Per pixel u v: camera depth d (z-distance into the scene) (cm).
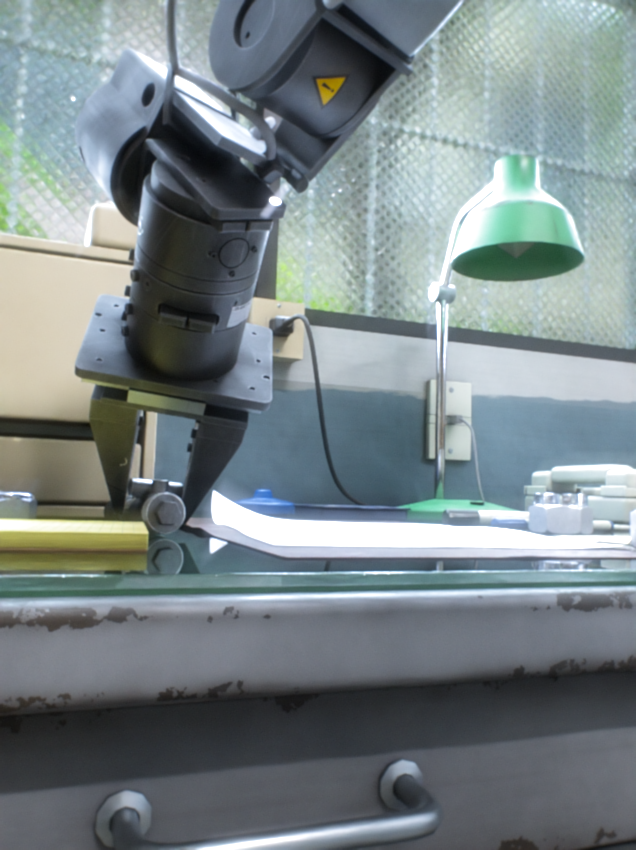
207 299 34.7
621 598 28.7
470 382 109.4
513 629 26.7
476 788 28.0
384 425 103.7
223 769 24.7
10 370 49.5
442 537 46.1
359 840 22.4
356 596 25.0
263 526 49.5
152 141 34.1
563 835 29.2
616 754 30.5
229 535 42.5
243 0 30.4
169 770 24.0
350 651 24.4
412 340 106.4
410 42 30.0
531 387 113.3
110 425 39.5
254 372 39.9
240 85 30.0
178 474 92.8
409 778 26.2
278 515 83.4
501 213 78.3
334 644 24.2
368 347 103.8
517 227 77.0
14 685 20.7
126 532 31.3
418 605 25.5
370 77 31.6
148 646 22.1
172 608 22.5
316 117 32.2
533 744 29.1
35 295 50.5
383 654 24.8
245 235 33.2
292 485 98.1
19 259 50.3
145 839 21.2
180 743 24.2
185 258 33.2
